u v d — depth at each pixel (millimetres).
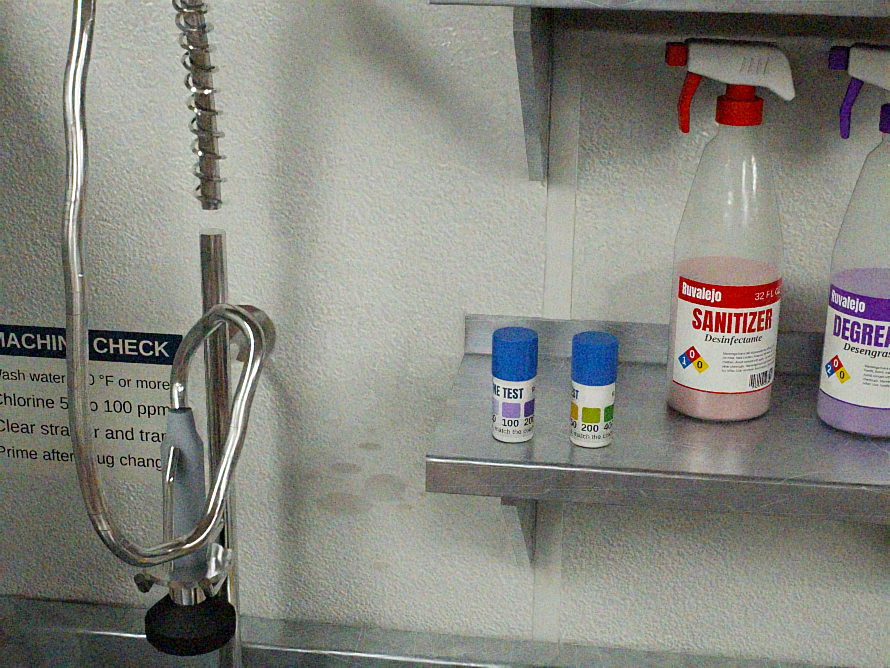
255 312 1358
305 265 1340
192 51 1161
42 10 1299
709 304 1159
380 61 1272
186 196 1335
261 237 1337
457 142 1285
